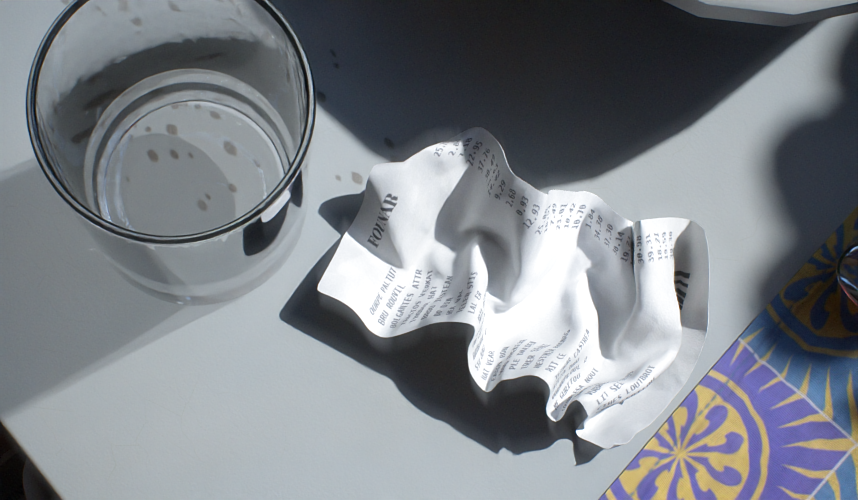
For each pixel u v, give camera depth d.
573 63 0.646
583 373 0.625
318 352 0.628
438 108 0.641
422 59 0.643
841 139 0.647
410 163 0.619
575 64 0.646
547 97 0.644
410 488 0.624
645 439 0.630
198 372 0.626
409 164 0.619
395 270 0.632
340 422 0.626
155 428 0.622
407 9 0.646
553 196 0.621
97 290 0.627
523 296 0.626
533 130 0.642
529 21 0.647
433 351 0.630
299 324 0.629
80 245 0.629
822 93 0.649
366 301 0.619
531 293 0.633
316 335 0.629
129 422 0.622
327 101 0.640
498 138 0.641
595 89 0.645
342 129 0.639
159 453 0.621
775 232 0.642
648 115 0.645
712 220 0.641
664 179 0.642
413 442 0.626
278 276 0.631
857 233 0.642
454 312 0.608
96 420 0.622
